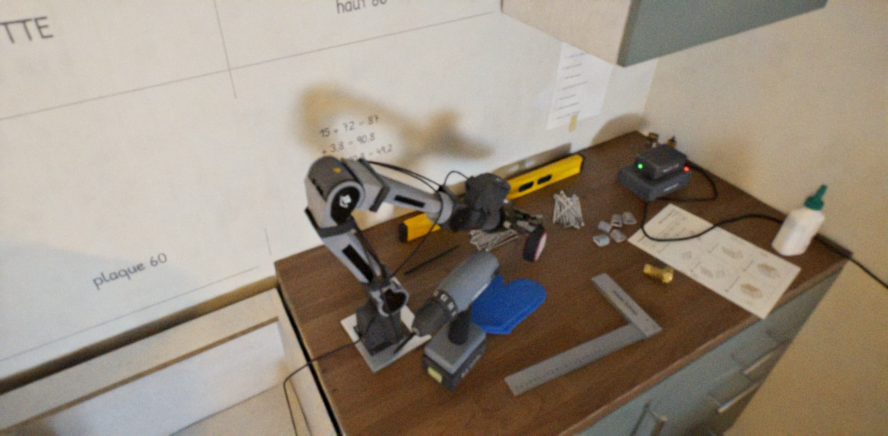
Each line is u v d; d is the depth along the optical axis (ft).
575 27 3.065
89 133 2.812
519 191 4.443
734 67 4.265
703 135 4.689
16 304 3.127
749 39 4.097
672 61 4.762
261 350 4.146
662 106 4.994
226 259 3.703
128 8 2.589
